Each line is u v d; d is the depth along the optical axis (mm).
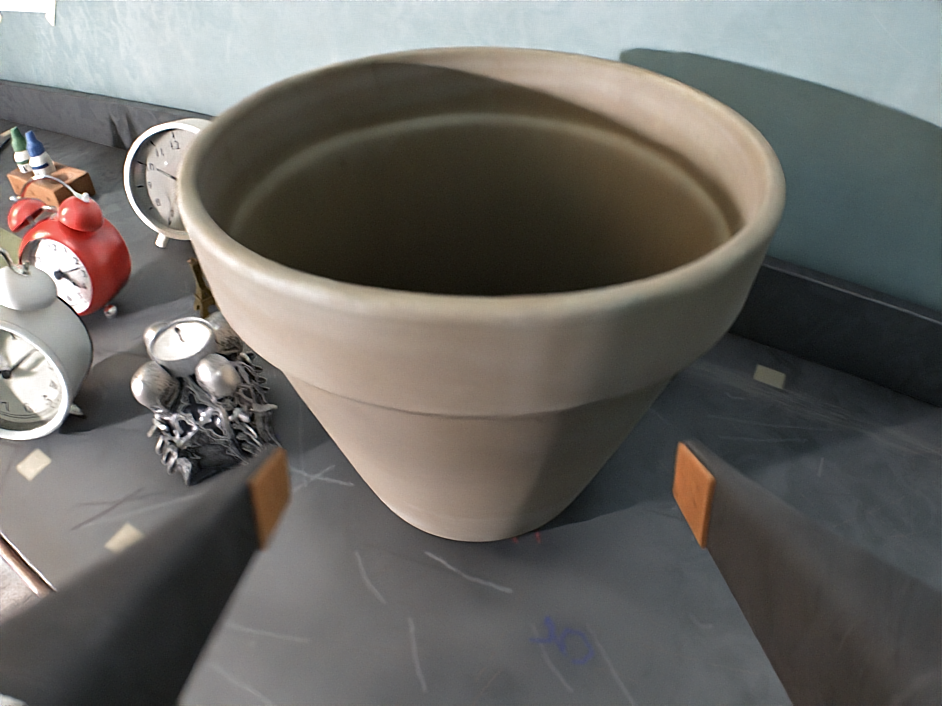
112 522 353
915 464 375
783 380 436
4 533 343
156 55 639
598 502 364
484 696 283
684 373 443
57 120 811
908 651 55
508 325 162
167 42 617
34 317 363
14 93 835
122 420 414
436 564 336
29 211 435
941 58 299
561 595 321
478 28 440
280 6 515
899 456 381
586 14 394
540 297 163
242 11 539
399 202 368
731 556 97
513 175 368
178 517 91
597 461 280
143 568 75
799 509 355
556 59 325
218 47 585
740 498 96
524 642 303
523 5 412
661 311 171
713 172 277
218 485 103
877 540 336
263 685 285
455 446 225
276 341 194
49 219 444
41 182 641
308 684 286
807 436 397
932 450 383
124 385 440
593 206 353
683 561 334
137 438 402
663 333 181
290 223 315
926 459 378
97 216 443
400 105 343
